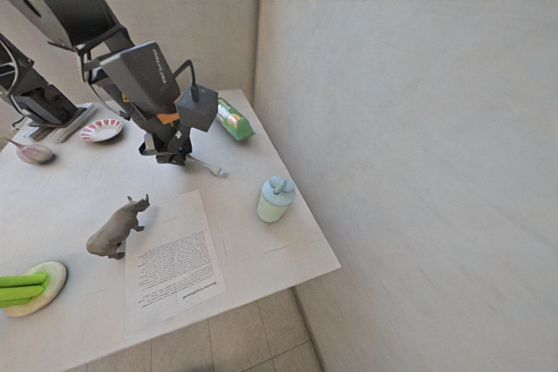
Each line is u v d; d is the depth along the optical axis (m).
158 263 0.236
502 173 0.129
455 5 0.131
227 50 0.526
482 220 0.146
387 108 0.200
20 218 0.266
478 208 0.146
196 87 0.173
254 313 0.784
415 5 0.153
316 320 0.613
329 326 0.515
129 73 0.147
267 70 0.502
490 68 0.123
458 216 0.161
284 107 0.455
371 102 0.217
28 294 0.190
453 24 0.134
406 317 0.244
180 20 0.435
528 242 0.125
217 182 0.327
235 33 0.493
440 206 0.173
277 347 0.718
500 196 0.133
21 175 0.316
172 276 0.227
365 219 0.274
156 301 0.210
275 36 0.409
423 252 0.200
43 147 0.324
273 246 0.258
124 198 0.296
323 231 0.414
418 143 0.178
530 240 0.124
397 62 0.178
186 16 0.432
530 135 0.114
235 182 0.329
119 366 0.664
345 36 0.229
